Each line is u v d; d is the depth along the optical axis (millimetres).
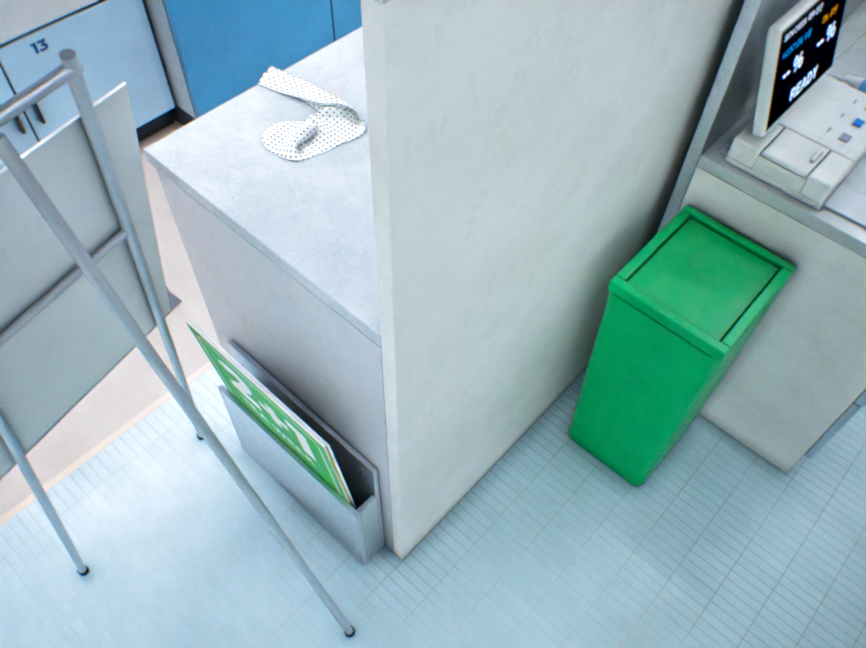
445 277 1048
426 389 1244
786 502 1888
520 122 952
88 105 860
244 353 1617
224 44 2483
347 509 1537
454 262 1042
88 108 862
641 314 1461
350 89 1406
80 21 2187
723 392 1917
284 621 1686
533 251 1256
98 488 1866
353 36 1511
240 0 2431
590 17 934
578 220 1341
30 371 1096
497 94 868
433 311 1083
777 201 1469
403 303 994
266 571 1753
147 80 2476
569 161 1151
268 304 1324
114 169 976
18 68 2125
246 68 2614
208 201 1221
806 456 1848
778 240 1522
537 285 1374
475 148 902
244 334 1549
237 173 1260
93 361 1247
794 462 1888
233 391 1646
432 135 812
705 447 1977
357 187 1247
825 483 1922
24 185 782
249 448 1881
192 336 2153
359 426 1382
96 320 1182
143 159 2600
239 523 1822
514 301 1328
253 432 1727
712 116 1456
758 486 1913
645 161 1444
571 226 1331
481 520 1842
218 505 1848
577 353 1934
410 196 851
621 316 1509
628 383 1636
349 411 1370
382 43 666
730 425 1976
